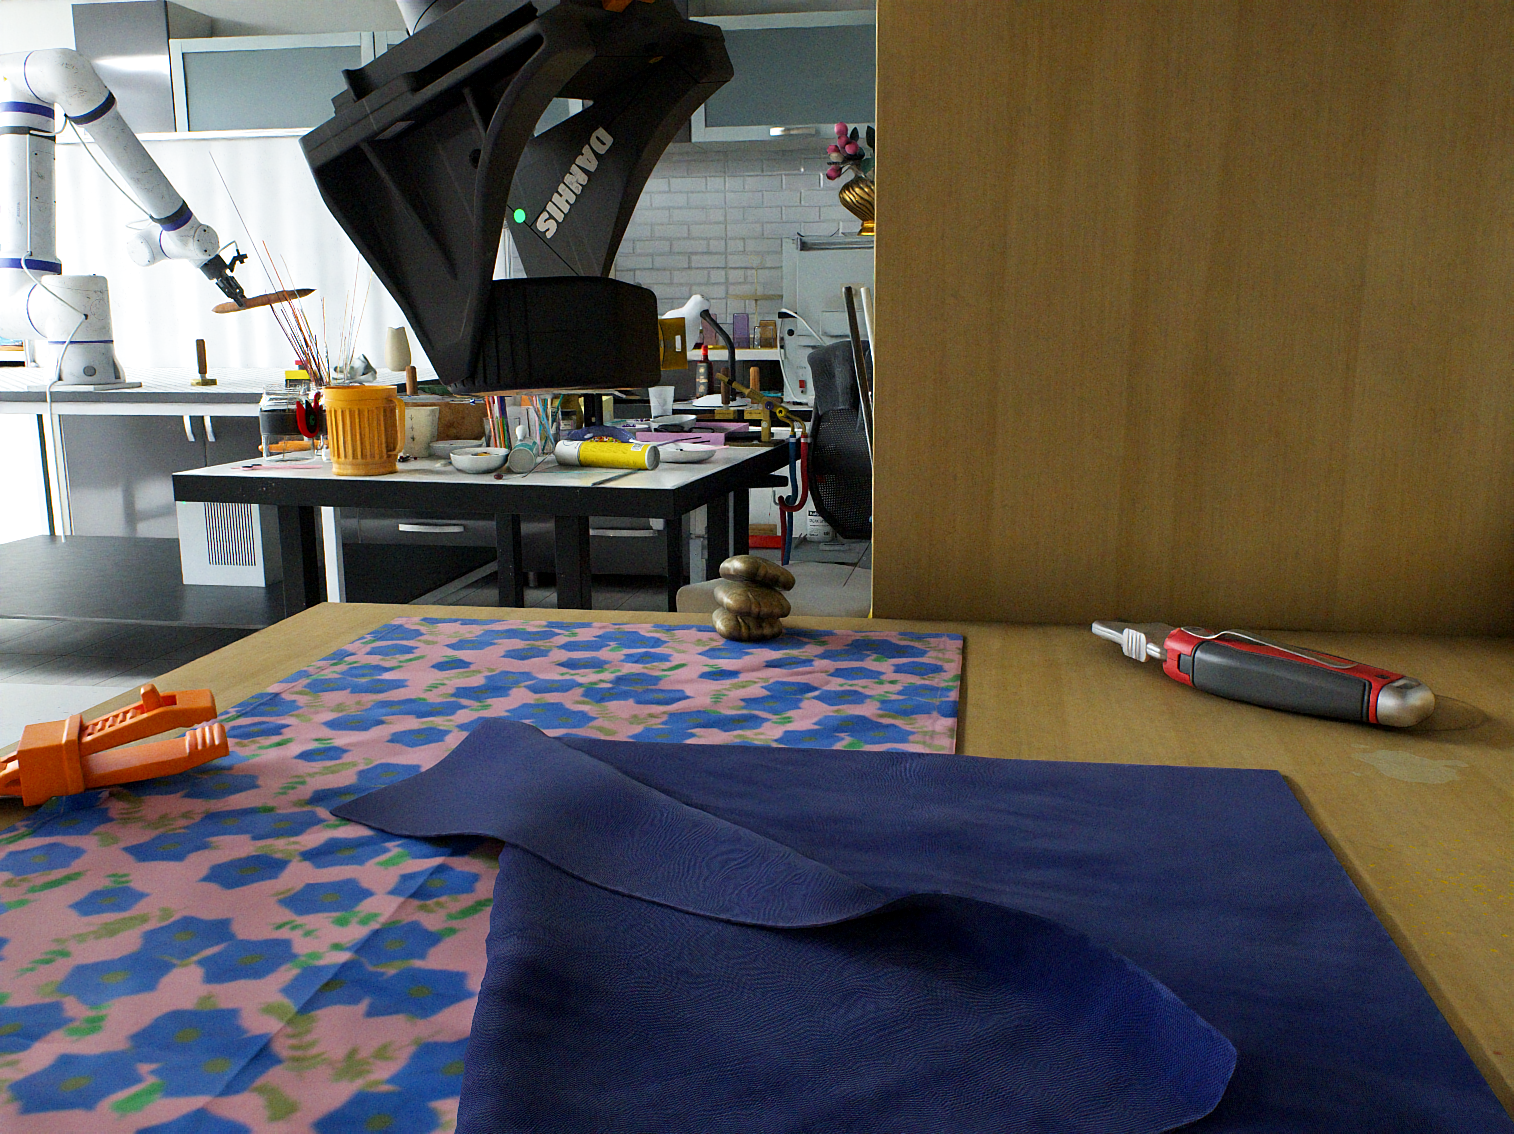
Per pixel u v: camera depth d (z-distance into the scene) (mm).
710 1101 263
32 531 5395
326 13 5364
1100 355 641
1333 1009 299
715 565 3371
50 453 5317
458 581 4216
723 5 5116
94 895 364
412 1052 286
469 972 320
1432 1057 280
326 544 3450
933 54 628
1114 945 330
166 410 3463
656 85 467
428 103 396
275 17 5400
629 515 2319
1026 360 647
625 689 553
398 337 4421
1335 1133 254
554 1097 260
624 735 494
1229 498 644
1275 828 402
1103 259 633
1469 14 589
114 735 436
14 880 374
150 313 4838
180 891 366
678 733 496
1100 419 647
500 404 2822
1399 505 633
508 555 3518
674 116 473
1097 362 642
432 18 421
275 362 4788
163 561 4475
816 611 2679
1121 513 654
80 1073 279
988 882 366
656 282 5351
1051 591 666
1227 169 617
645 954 323
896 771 451
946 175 637
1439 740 486
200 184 4714
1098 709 526
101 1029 296
